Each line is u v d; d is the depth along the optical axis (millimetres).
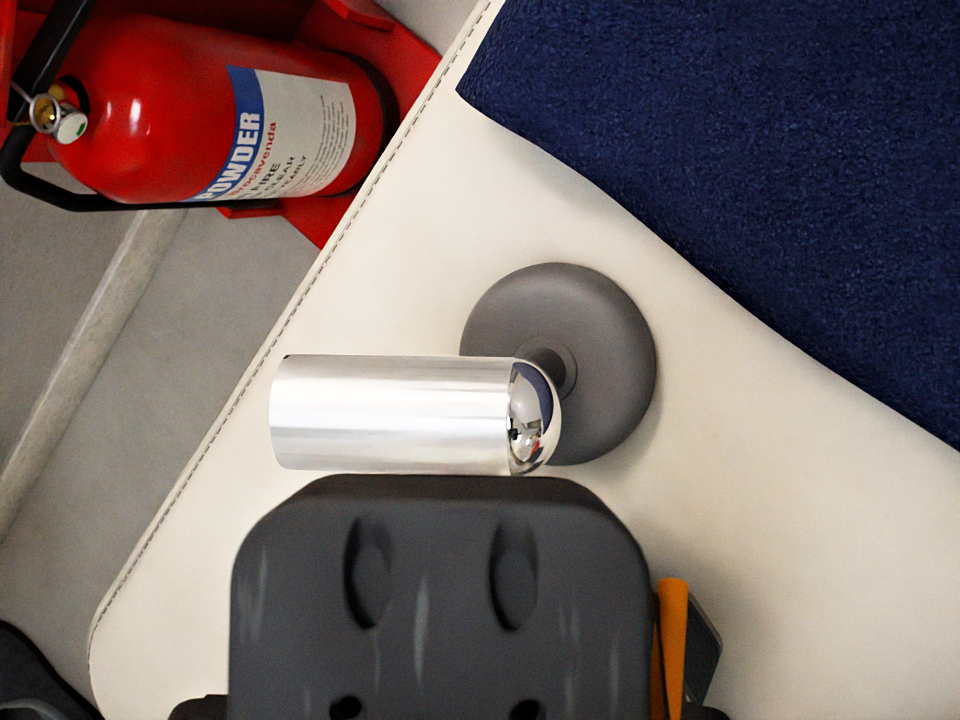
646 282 413
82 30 779
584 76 383
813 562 406
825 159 364
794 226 369
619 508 432
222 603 521
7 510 1383
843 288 366
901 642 398
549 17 379
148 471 1325
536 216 428
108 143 772
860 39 354
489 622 115
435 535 115
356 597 117
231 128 830
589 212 419
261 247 1213
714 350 407
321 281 483
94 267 1177
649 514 428
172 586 535
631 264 415
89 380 1323
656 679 139
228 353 1253
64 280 1147
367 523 116
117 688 560
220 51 834
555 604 115
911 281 358
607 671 115
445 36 1090
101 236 1147
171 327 1278
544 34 381
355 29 1107
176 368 1284
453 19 1084
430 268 452
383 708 115
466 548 115
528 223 430
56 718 1377
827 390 394
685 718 140
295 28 1123
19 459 1316
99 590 1387
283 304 1214
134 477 1335
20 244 1042
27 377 1220
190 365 1276
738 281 379
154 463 1320
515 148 429
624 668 115
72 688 1428
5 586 1450
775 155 369
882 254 360
